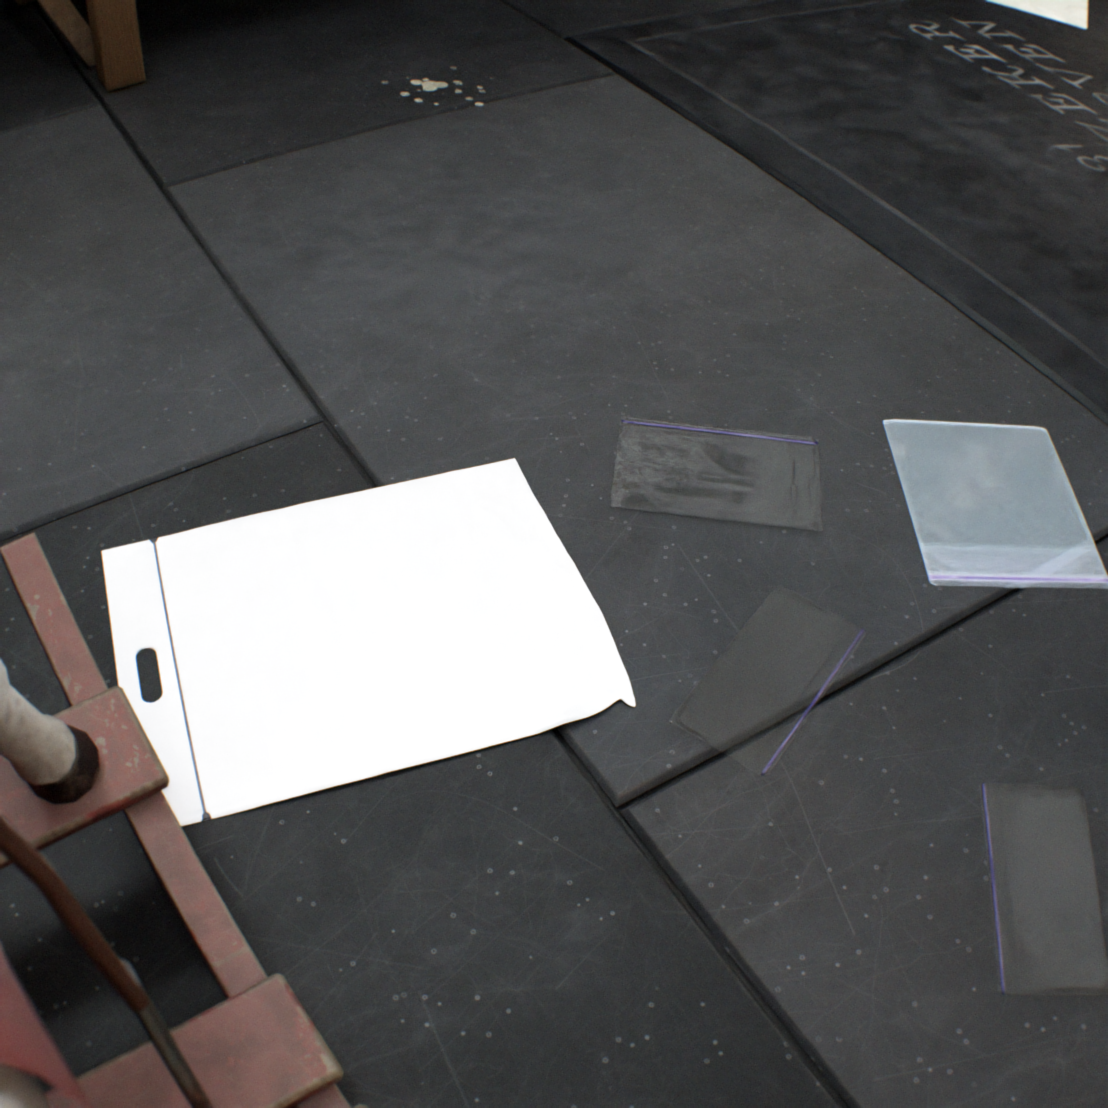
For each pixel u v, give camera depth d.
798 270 1.280
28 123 1.509
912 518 1.016
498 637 0.903
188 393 1.100
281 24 1.738
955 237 1.351
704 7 1.832
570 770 0.829
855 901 0.762
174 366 1.128
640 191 1.386
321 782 0.808
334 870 0.766
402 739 0.831
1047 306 1.261
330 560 0.948
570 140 1.471
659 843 0.790
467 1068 0.676
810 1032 0.697
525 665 0.884
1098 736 0.858
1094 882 0.770
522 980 0.718
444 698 0.860
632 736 0.851
